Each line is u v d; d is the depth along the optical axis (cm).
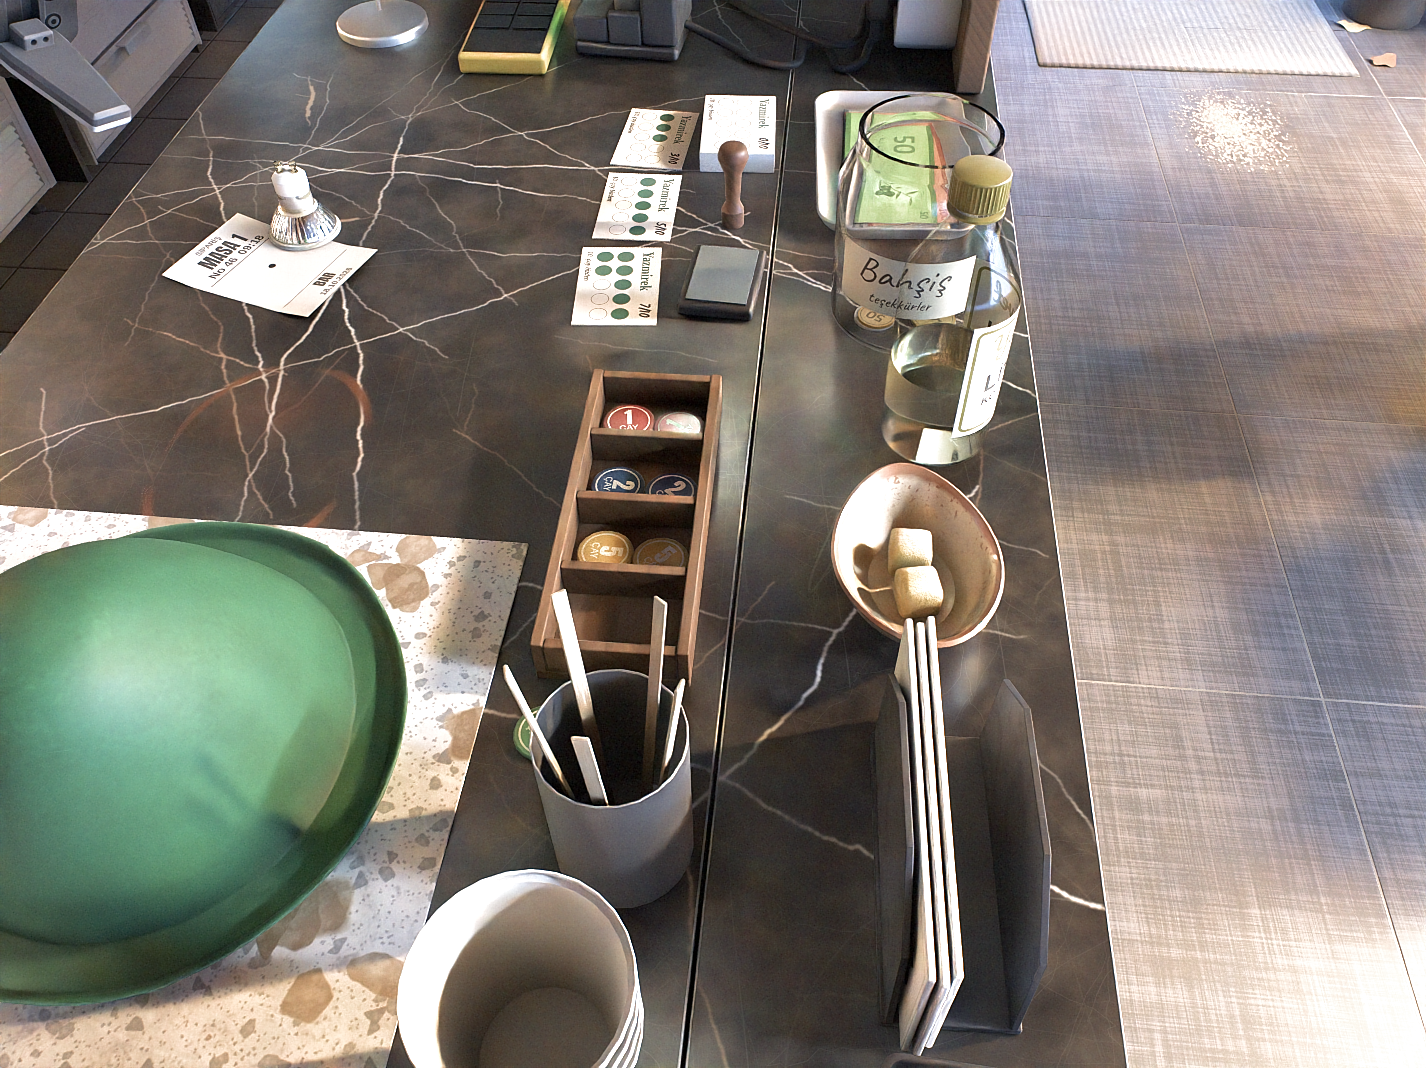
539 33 95.5
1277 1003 132.7
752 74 94.0
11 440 65.4
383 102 91.3
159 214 80.8
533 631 52.6
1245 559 177.9
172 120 271.2
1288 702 160.3
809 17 101.0
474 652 54.9
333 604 56.1
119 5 255.9
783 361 69.6
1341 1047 129.4
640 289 74.4
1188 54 289.2
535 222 79.8
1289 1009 132.3
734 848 48.3
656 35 93.5
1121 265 229.8
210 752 43.0
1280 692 161.4
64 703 38.7
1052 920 46.1
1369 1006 132.4
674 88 92.5
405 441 65.1
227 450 64.7
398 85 93.2
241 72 94.9
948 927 38.4
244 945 44.6
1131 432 197.2
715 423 61.9
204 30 295.6
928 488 58.3
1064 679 53.9
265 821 46.1
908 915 39.3
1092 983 44.4
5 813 39.9
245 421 66.3
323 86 93.2
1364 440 195.5
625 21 93.1
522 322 72.3
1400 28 297.9
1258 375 207.0
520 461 63.9
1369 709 159.4
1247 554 178.6
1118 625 169.5
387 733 51.4
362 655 54.1
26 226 241.8
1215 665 164.6
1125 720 158.5
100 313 73.2
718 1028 43.4
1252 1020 131.5
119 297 74.3
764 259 75.4
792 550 59.4
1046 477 62.8
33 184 238.5
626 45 94.8
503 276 75.6
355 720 51.7
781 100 91.1
